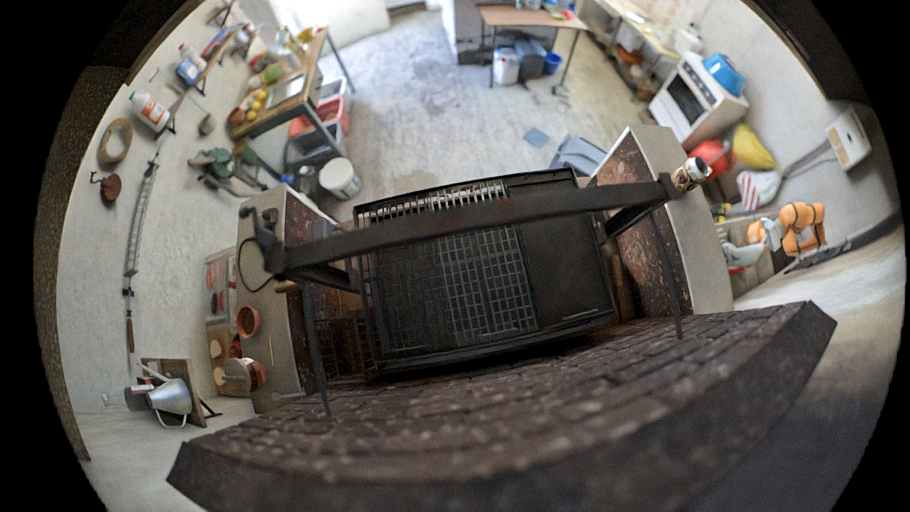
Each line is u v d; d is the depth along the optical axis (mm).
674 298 467
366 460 255
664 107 1658
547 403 371
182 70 456
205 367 785
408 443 304
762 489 57
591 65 2150
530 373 601
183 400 357
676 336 494
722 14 649
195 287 834
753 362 201
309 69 1147
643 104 2047
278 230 708
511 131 1959
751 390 172
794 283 497
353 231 430
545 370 594
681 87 1459
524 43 1783
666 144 746
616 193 436
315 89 1227
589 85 2079
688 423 184
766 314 309
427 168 1906
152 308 536
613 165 951
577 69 2128
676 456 160
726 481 103
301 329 726
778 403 130
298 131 1846
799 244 521
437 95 2052
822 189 534
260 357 636
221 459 189
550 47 1839
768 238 605
